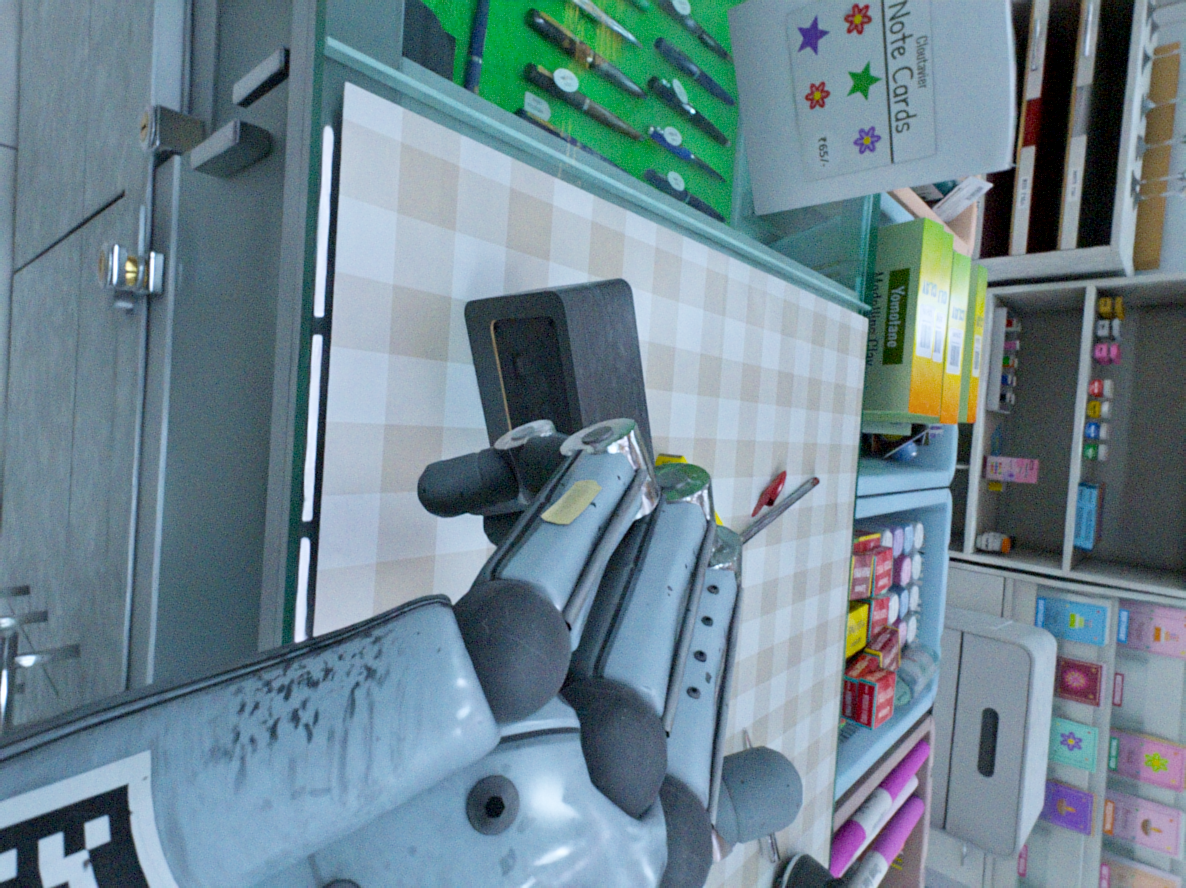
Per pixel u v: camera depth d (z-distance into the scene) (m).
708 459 0.415
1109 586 1.944
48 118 0.614
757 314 0.450
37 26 0.671
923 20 0.338
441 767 0.070
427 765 0.069
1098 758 1.972
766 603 0.489
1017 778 1.560
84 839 0.061
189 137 0.360
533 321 0.242
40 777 0.063
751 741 0.485
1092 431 1.944
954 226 0.950
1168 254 2.111
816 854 0.594
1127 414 2.157
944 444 0.951
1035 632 1.774
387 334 0.243
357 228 0.231
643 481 0.112
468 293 0.269
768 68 0.396
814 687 0.568
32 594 0.601
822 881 0.514
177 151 0.357
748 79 0.406
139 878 0.061
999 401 2.161
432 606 0.075
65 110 0.556
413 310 0.250
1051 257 1.816
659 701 0.090
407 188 0.245
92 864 0.060
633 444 0.114
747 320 0.441
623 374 0.254
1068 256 1.790
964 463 2.385
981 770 1.620
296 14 0.237
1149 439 2.119
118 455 0.399
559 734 0.079
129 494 0.379
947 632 1.695
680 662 0.099
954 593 2.154
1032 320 2.341
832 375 0.553
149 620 0.357
